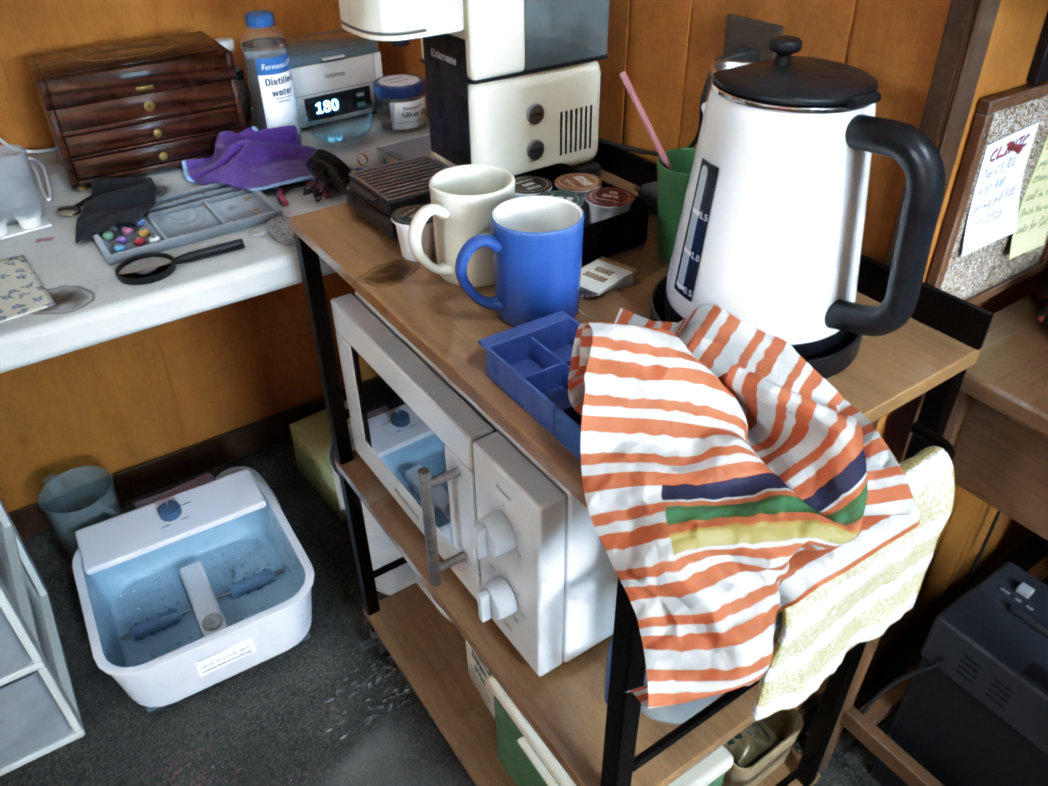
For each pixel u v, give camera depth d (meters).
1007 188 0.773
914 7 0.667
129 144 1.164
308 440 1.669
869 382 0.656
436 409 0.818
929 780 1.035
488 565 0.844
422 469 0.797
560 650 0.830
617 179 1.010
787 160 0.573
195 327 1.621
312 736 1.271
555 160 0.940
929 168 0.528
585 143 0.952
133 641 1.379
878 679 1.338
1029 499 0.782
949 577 1.342
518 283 0.697
